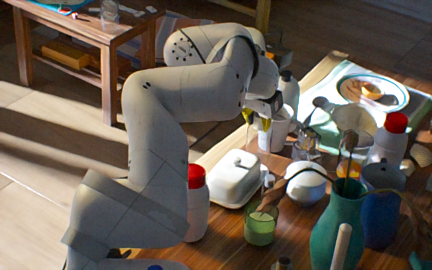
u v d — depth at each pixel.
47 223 2.548
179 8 4.037
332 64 2.103
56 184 2.724
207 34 1.122
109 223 0.940
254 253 1.445
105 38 2.779
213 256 1.430
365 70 2.080
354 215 1.304
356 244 1.330
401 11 4.215
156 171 0.963
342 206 1.288
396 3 4.302
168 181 0.964
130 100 1.008
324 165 1.701
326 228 1.327
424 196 1.632
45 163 2.822
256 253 1.445
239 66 1.057
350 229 1.188
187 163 0.998
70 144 2.935
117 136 3.003
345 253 1.218
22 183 2.715
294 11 4.112
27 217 2.565
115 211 0.941
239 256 1.435
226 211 1.542
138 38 3.706
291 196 1.551
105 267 0.939
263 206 1.247
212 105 1.025
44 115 3.089
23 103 3.153
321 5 4.204
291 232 1.503
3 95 3.193
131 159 0.986
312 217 1.546
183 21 3.649
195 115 1.045
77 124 3.053
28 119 3.057
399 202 1.439
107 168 2.825
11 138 2.939
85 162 2.846
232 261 1.422
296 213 1.553
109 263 0.947
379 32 3.970
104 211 0.940
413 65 3.689
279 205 1.571
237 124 3.139
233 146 1.737
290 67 3.581
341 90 1.945
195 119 1.056
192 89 1.029
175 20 3.658
